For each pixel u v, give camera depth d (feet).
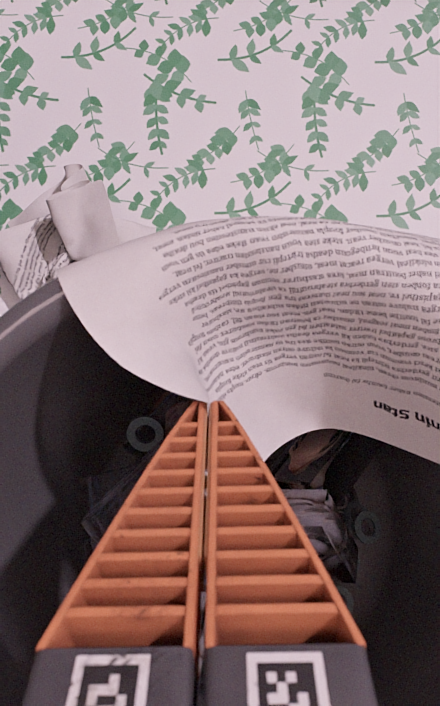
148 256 0.725
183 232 0.741
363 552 1.454
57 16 1.634
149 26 1.629
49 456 1.074
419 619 1.213
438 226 1.563
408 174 1.579
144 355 0.713
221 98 1.605
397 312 0.757
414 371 0.807
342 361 0.866
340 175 1.580
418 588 1.253
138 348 0.713
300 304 0.795
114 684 0.410
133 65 1.617
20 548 1.056
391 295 0.745
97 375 1.005
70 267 0.751
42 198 1.541
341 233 0.738
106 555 0.513
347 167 1.582
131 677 0.414
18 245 1.445
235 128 1.596
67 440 1.115
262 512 0.552
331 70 1.612
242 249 0.741
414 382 0.819
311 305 0.794
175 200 1.575
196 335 0.809
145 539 0.534
